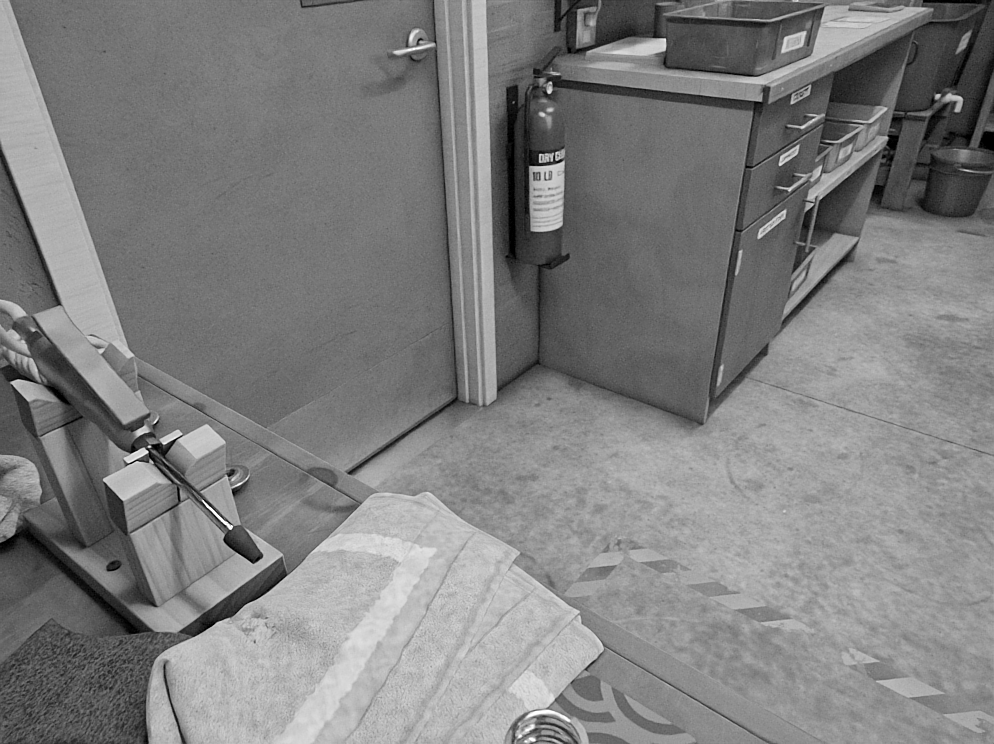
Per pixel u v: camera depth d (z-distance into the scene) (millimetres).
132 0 1190
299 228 1582
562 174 1909
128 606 429
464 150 1826
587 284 2156
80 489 453
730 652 1474
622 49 1937
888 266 3002
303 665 392
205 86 1325
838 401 2203
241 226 1469
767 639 1498
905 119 3351
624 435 2084
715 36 1689
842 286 2859
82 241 1150
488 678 388
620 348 2183
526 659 397
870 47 2096
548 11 1899
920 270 2962
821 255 2845
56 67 1135
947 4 3553
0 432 611
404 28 1642
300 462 568
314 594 432
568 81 1913
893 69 2676
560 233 1991
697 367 2045
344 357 1811
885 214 3486
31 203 1079
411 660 397
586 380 2322
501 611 426
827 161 2404
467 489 1904
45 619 447
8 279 1102
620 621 1542
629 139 1876
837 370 2349
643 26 2287
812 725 1343
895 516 1789
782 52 1721
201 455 408
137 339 1371
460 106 1775
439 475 1954
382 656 397
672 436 2075
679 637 1506
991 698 1384
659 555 1695
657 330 2074
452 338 2136
